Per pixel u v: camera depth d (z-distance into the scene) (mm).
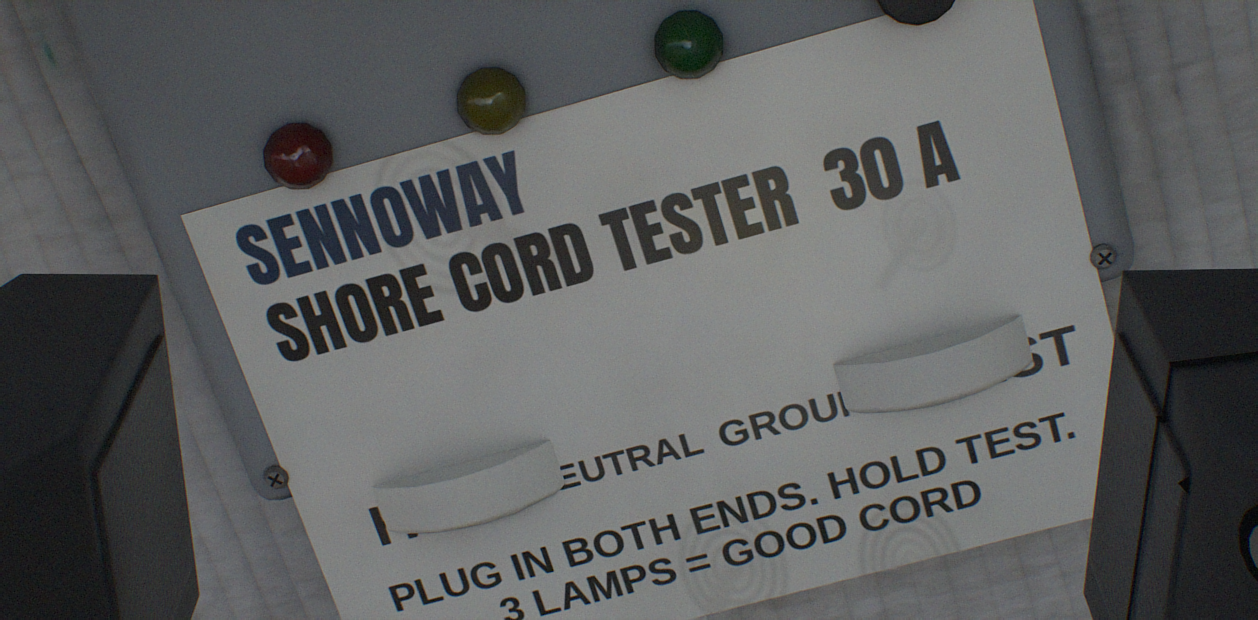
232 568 521
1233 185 481
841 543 449
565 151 419
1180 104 475
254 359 436
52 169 484
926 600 521
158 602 120
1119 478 121
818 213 422
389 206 423
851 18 408
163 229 427
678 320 431
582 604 455
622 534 449
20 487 101
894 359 427
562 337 433
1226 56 471
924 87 413
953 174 419
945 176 419
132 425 114
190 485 513
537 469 440
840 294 429
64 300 118
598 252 426
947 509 446
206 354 437
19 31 473
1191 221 485
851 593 521
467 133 418
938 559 517
